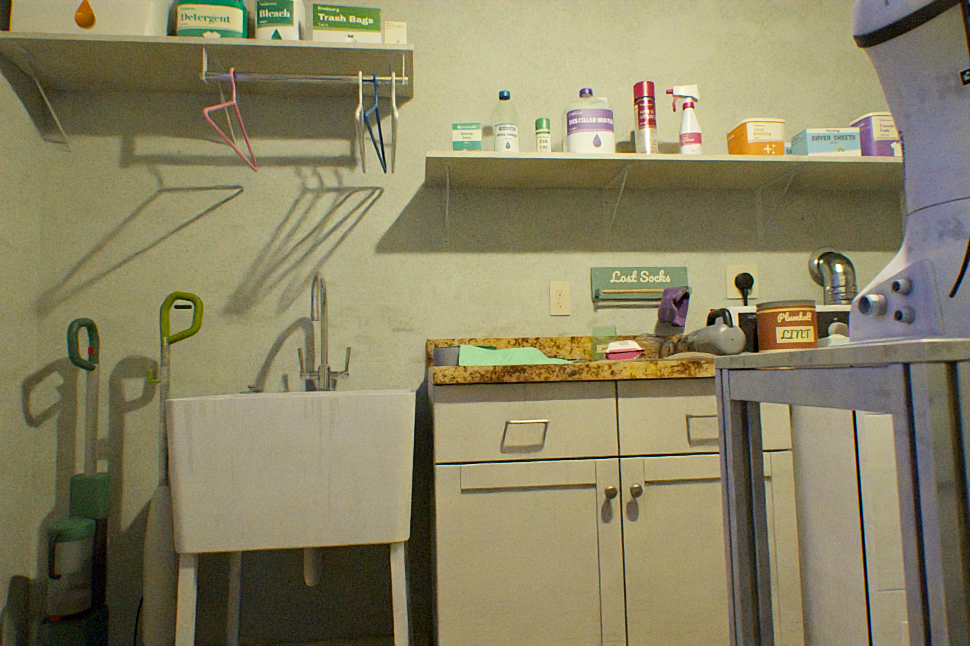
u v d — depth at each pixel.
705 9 2.307
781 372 0.653
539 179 2.087
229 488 1.415
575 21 2.250
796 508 1.630
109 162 2.041
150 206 2.043
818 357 0.578
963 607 0.430
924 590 0.454
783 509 1.586
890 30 0.608
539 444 1.535
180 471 1.406
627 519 1.542
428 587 2.036
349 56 1.876
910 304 0.649
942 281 0.612
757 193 2.266
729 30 2.311
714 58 2.295
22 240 1.906
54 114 1.950
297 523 1.429
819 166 2.026
